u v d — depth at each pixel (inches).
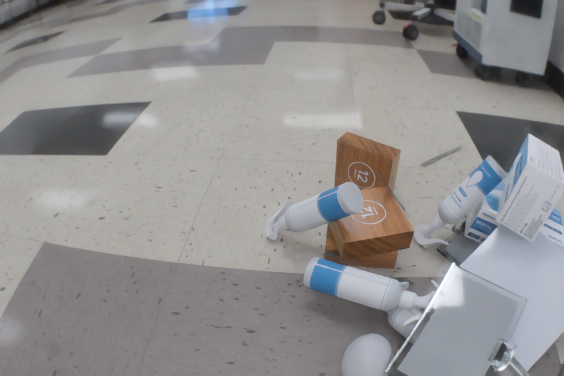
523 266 18.12
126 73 52.30
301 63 51.23
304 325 19.44
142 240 24.64
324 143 34.00
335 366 17.34
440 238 24.22
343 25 70.14
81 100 45.39
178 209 27.21
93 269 22.35
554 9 37.63
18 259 22.54
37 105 46.07
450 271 17.67
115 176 30.74
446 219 22.05
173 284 21.69
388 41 61.33
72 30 92.53
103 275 21.99
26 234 24.73
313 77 46.83
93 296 20.58
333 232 22.35
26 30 119.69
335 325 19.37
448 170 30.45
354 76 47.15
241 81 46.33
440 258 22.80
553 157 18.88
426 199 27.52
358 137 26.34
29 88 53.25
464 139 34.58
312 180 29.68
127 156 33.25
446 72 49.72
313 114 38.55
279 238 24.78
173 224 25.93
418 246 23.76
